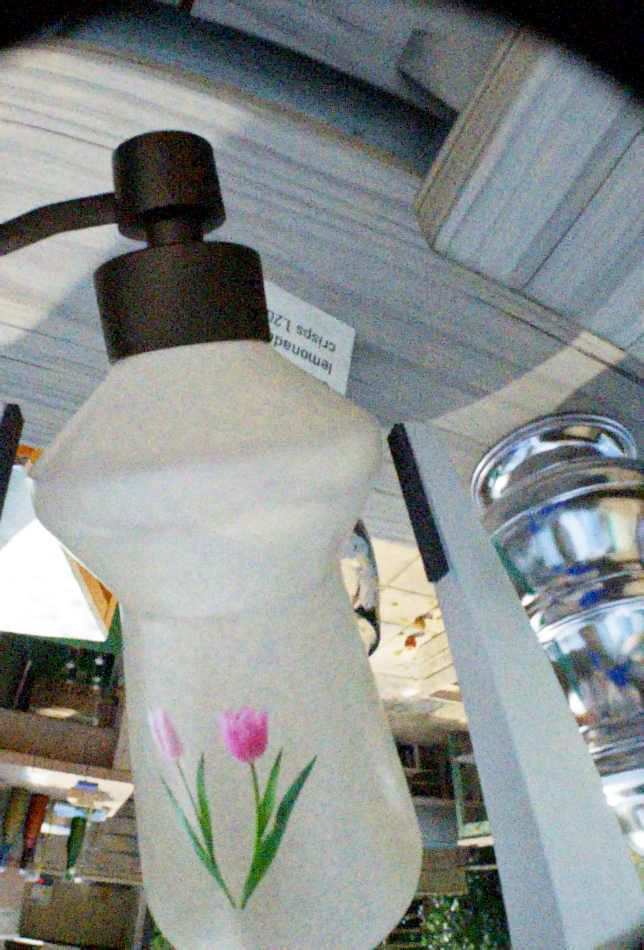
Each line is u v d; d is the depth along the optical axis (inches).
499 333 9.92
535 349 10.15
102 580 3.25
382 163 7.62
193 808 3.40
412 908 531.90
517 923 2.19
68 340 10.45
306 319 9.46
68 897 265.56
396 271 9.03
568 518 9.53
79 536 2.77
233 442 2.57
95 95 6.78
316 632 3.43
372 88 13.13
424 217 4.48
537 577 9.97
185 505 2.53
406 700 128.70
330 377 9.30
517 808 2.30
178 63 11.70
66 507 2.72
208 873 3.45
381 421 11.95
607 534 9.17
